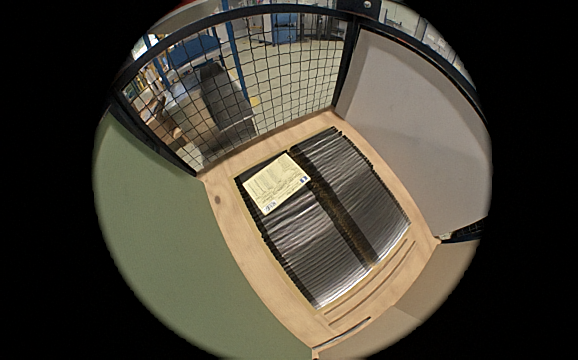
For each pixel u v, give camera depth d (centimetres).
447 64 12.3
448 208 31.9
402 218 41.9
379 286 35.0
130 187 15.2
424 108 31.8
